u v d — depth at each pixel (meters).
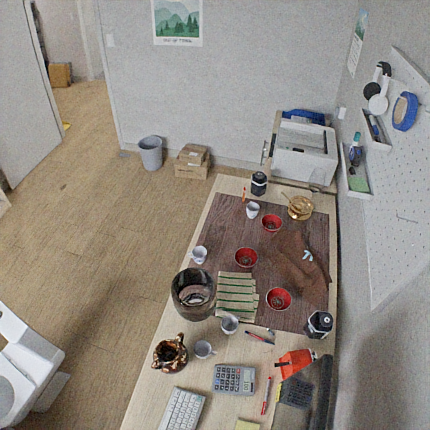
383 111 0.888
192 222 2.316
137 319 1.742
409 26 0.740
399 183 0.733
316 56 1.863
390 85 0.867
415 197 0.626
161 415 0.790
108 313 1.756
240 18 1.794
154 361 0.766
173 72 2.234
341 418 0.740
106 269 1.986
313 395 0.429
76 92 4.134
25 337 0.956
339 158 1.672
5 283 1.830
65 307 1.756
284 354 0.947
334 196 1.511
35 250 2.060
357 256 1.052
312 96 2.102
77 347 1.576
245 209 1.423
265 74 2.073
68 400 1.340
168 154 2.900
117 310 1.776
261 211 1.417
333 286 1.138
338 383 0.875
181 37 1.991
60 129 3.078
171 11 1.845
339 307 1.120
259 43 1.903
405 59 0.733
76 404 1.331
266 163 1.735
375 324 0.745
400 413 0.463
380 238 0.808
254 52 1.964
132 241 2.168
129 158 2.885
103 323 1.705
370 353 0.717
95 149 3.001
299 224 1.365
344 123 1.658
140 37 2.049
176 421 0.763
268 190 1.526
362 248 1.015
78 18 3.611
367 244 0.907
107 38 2.084
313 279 1.134
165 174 2.715
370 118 0.952
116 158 2.885
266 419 0.789
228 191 1.512
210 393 0.850
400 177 0.732
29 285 1.842
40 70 2.492
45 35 3.894
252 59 2.008
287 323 1.027
